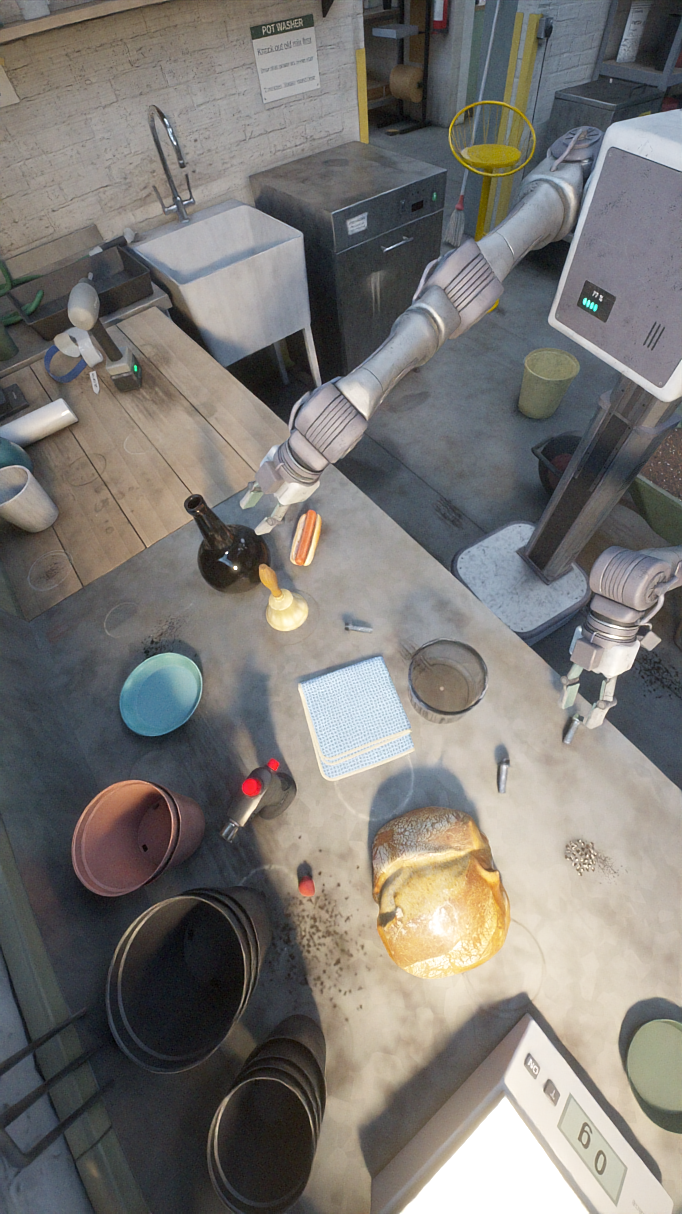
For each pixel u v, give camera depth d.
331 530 0.839
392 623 0.738
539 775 0.612
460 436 2.165
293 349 2.341
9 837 0.432
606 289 0.605
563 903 0.539
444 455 2.108
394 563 0.795
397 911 0.475
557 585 1.441
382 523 0.840
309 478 0.542
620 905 0.533
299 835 0.595
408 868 0.495
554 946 0.519
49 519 0.880
